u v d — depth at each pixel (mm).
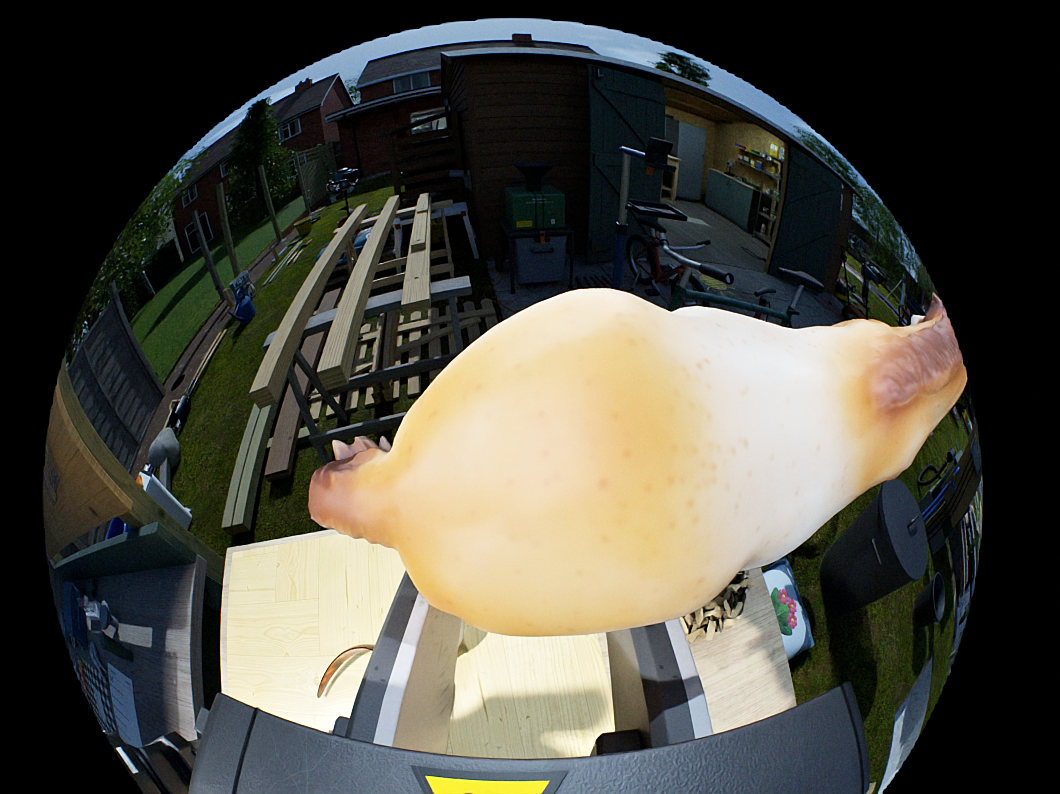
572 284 2357
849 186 1178
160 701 335
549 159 1939
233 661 400
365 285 1116
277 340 964
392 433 1758
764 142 2212
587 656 410
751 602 422
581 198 2272
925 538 703
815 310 2542
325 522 68
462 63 1104
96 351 1065
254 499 1547
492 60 1006
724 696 364
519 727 371
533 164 1735
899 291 4674
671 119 2984
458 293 1143
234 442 1839
